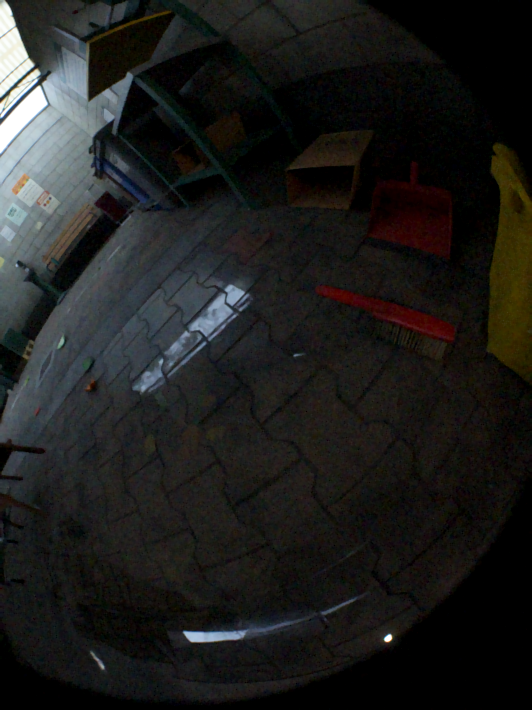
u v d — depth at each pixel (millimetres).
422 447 147
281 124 653
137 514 404
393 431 198
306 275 464
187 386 540
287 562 177
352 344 318
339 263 411
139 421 586
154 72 400
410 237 280
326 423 286
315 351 366
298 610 92
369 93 216
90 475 594
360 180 401
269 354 434
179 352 632
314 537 184
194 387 524
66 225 3338
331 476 232
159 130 1108
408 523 94
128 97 512
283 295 485
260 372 427
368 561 97
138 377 701
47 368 1764
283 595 131
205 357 553
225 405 440
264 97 589
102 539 403
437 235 220
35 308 3842
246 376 444
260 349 456
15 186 2486
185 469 410
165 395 575
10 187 2446
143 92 547
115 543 375
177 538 312
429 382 182
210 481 360
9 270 3220
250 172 1066
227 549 248
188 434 456
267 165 980
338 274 402
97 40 212
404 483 140
